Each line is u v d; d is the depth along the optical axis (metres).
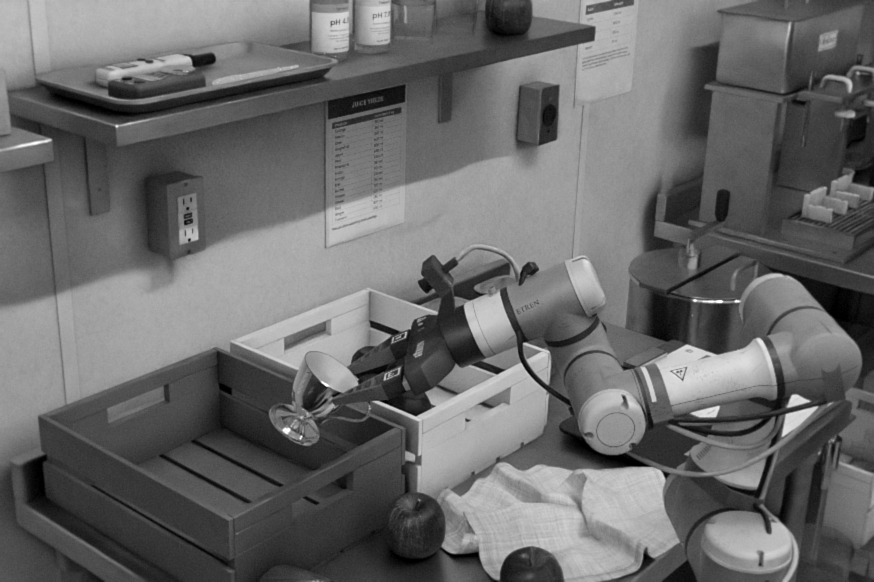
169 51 1.667
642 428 1.202
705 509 1.345
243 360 1.730
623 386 1.217
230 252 1.848
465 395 1.647
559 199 2.507
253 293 1.908
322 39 1.695
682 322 2.310
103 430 1.637
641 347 2.126
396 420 1.604
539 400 1.793
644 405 1.210
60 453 1.551
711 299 2.277
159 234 1.702
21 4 1.482
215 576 1.398
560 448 1.789
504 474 1.675
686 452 1.751
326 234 1.997
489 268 2.291
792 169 2.974
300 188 1.927
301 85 1.574
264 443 1.747
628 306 2.429
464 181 2.247
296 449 1.703
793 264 2.584
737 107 2.605
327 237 2.001
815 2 2.727
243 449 1.747
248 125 1.810
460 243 2.287
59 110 1.428
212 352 1.753
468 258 2.318
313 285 2.008
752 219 2.653
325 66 1.597
